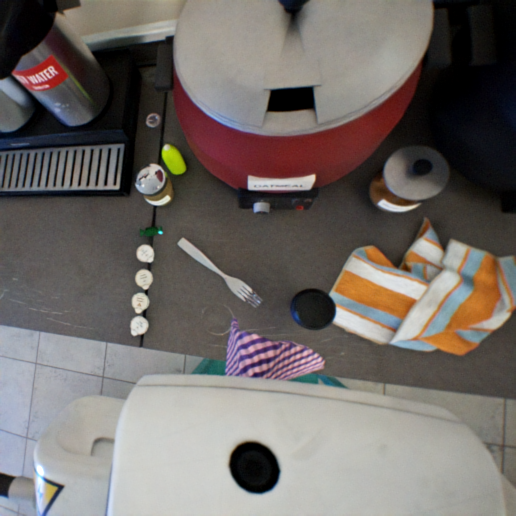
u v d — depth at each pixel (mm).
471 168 491
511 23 352
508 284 502
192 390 66
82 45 582
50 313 780
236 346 231
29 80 566
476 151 451
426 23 350
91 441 155
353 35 360
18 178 853
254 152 439
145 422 63
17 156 838
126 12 685
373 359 562
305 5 378
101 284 749
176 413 62
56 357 1764
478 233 537
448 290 526
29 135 765
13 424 1789
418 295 539
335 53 363
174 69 477
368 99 359
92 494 123
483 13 377
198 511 56
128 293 725
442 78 477
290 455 54
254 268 648
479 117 418
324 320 504
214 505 55
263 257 646
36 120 765
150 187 627
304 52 375
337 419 55
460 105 442
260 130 400
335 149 415
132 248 737
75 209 800
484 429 1153
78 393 1694
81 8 685
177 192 723
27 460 1730
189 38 435
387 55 351
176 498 57
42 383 1768
